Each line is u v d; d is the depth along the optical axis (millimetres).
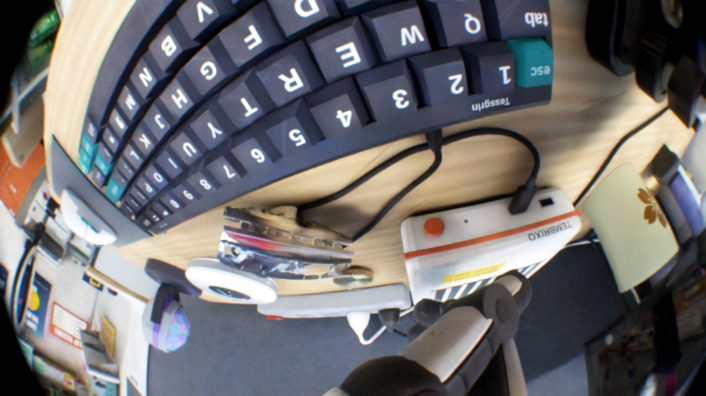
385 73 60
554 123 98
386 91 62
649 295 85
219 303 459
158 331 186
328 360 316
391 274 272
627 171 116
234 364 343
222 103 60
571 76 71
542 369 190
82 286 774
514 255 127
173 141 67
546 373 183
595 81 68
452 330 55
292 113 68
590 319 193
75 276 709
